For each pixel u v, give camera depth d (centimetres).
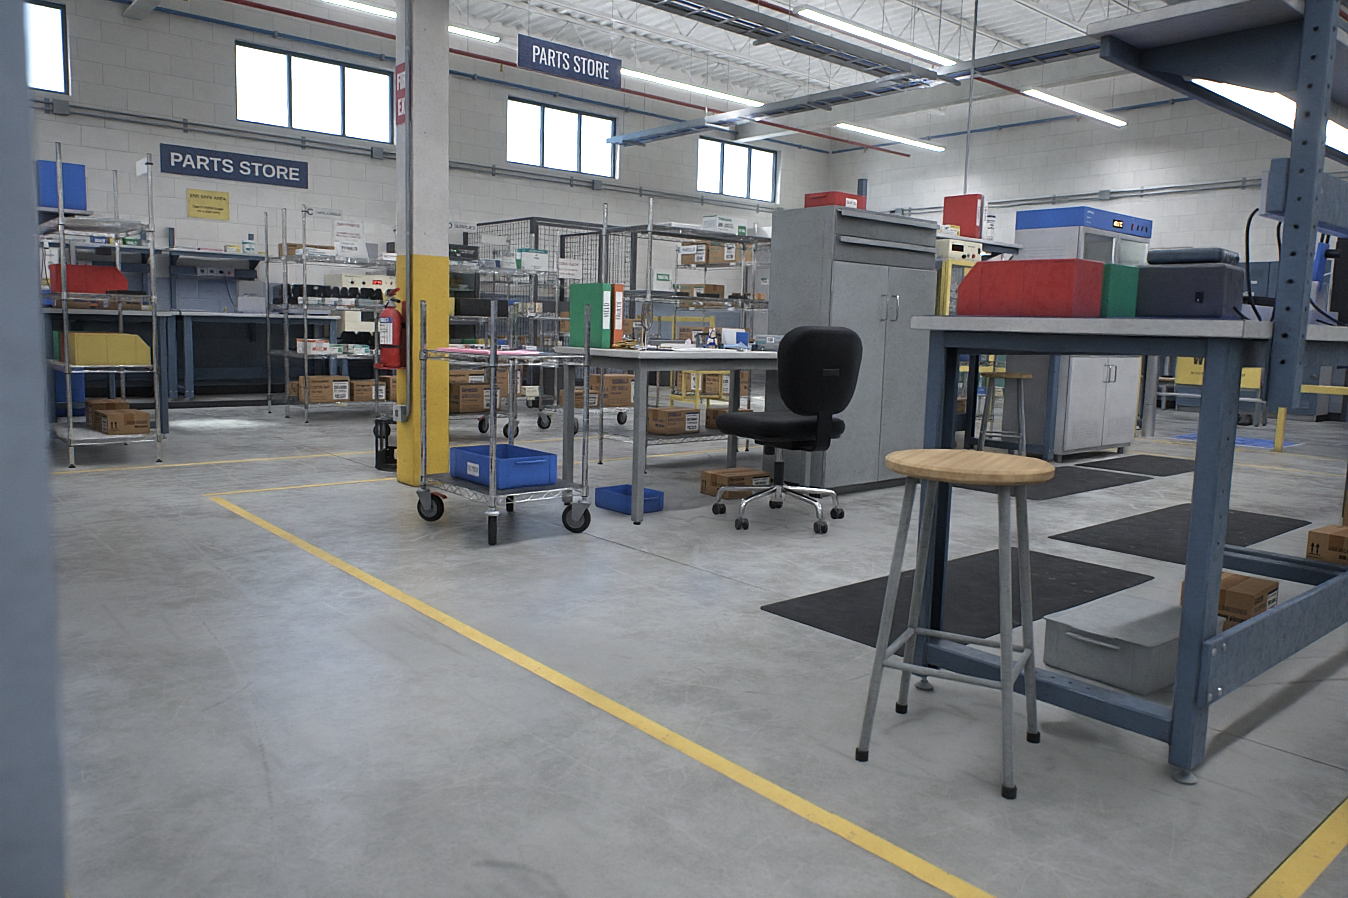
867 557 371.3
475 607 292.2
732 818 171.0
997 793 183.1
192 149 987.3
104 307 638.1
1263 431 945.0
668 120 1392.0
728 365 446.3
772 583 329.4
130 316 635.6
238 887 146.2
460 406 691.3
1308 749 207.0
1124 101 1252.4
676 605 300.3
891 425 527.4
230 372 1025.3
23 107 37.8
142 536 371.8
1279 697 236.9
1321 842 168.4
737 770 189.3
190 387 937.0
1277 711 227.9
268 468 544.5
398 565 339.2
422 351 405.4
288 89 1052.3
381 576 324.2
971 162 1425.3
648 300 552.9
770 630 278.1
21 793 40.1
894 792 182.4
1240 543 412.6
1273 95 221.1
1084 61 1063.3
